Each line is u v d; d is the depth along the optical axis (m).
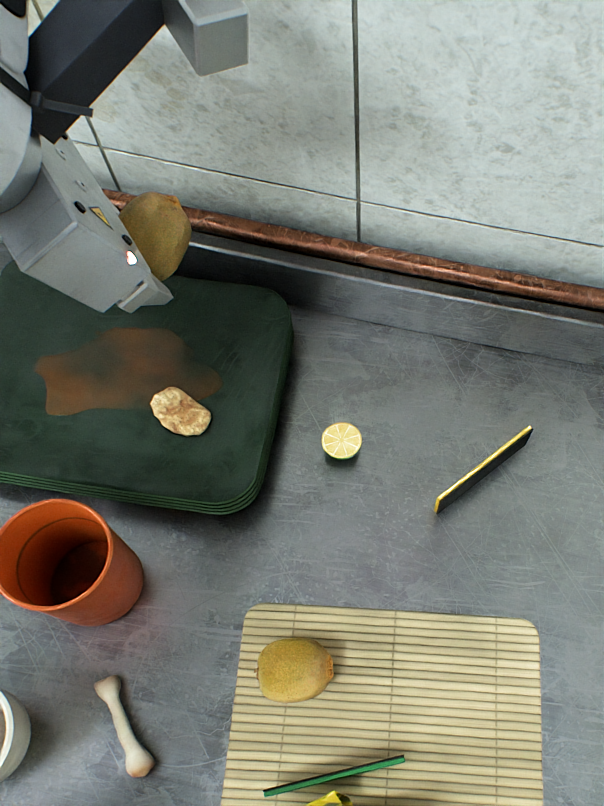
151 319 0.639
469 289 0.617
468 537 0.614
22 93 0.325
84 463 0.591
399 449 0.638
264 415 0.601
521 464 0.634
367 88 0.475
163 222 0.446
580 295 0.584
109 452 0.601
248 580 0.602
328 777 0.522
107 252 0.381
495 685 0.573
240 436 0.600
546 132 0.476
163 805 0.551
